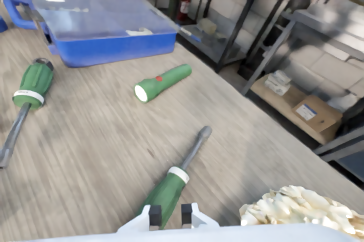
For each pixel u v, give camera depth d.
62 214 0.170
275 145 0.314
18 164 0.189
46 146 0.208
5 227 0.155
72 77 0.293
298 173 0.284
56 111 0.242
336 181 0.294
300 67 1.785
